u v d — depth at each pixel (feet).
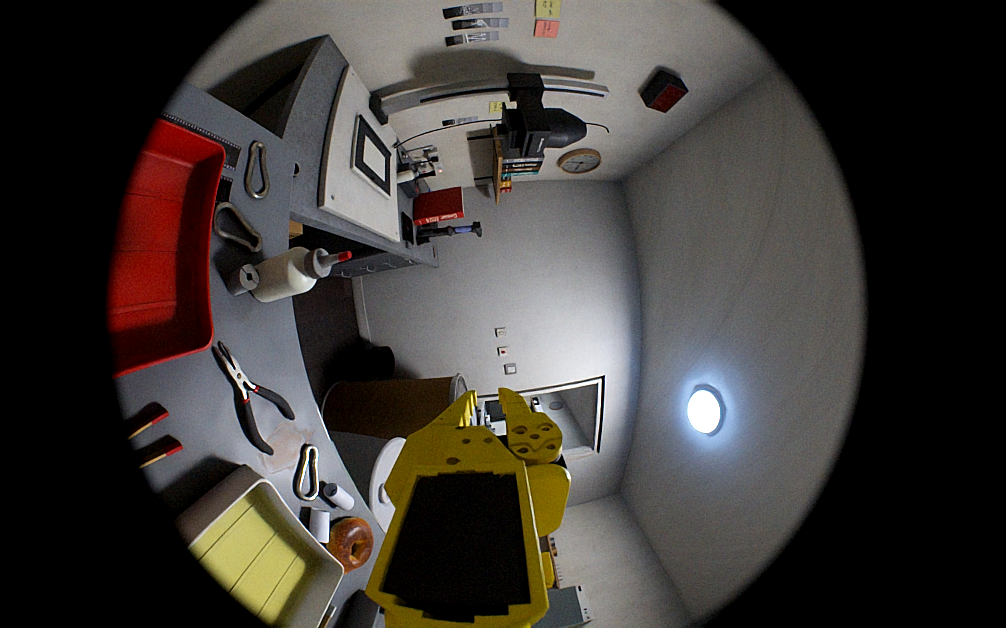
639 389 5.681
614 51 1.179
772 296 1.494
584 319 5.529
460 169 4.307
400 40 1.064
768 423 1.297
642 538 3.671
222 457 0.243
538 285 5.471
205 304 0.265
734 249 2.181
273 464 0.438
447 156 3.713
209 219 0.245
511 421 0.279
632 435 5.861
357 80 1.307
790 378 1.042
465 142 3.334
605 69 1.528
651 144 3.091
